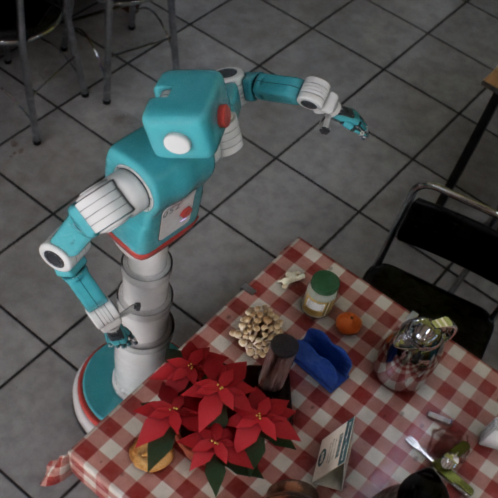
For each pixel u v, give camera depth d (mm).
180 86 1415
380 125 3436
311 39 3725
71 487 2355
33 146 3127
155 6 3733
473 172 3339
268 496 1552
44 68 3396
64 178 3051
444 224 2173
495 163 3388
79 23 3597
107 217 1465
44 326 2666
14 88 3304
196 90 1399
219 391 1460
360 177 3240
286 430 1494
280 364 1581
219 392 1458
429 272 2998
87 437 1688
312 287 1859
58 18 2882
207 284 2846
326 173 3230
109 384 2409
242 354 1854
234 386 1478
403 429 1789
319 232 3046
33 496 2324
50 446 2423
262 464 1701
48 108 3258
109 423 1714
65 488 2351
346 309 1963
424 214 2176
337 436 1663
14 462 2377
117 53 3163
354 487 1694
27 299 2718
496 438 1742
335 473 1707
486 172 3349
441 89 3630
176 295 2803
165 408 1480
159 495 1633
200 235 2969
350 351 1894
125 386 2316
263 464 1701
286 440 1546
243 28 3712
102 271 2823
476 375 1896
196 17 3719
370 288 2009
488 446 1782
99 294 1751
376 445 1759
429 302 2362
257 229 3018
